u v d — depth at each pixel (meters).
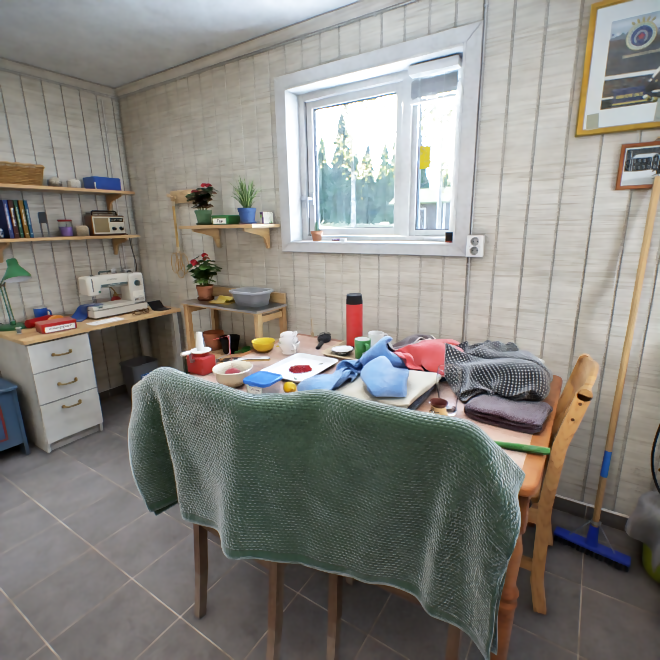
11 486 2.164
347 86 2.146
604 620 1.384
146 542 1.762
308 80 2.132
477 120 1.752
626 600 1.455
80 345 2.538
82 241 2.963
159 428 1.203
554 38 1.542
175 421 1.120
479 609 0.860
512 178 1.723
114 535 1.806
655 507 1.550
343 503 0.968
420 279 2.052
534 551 1.371
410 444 0.863
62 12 1.932
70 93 2.784
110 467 2.321
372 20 1.899
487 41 1.664
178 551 1.710
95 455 2.446
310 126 2.345
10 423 2.376
